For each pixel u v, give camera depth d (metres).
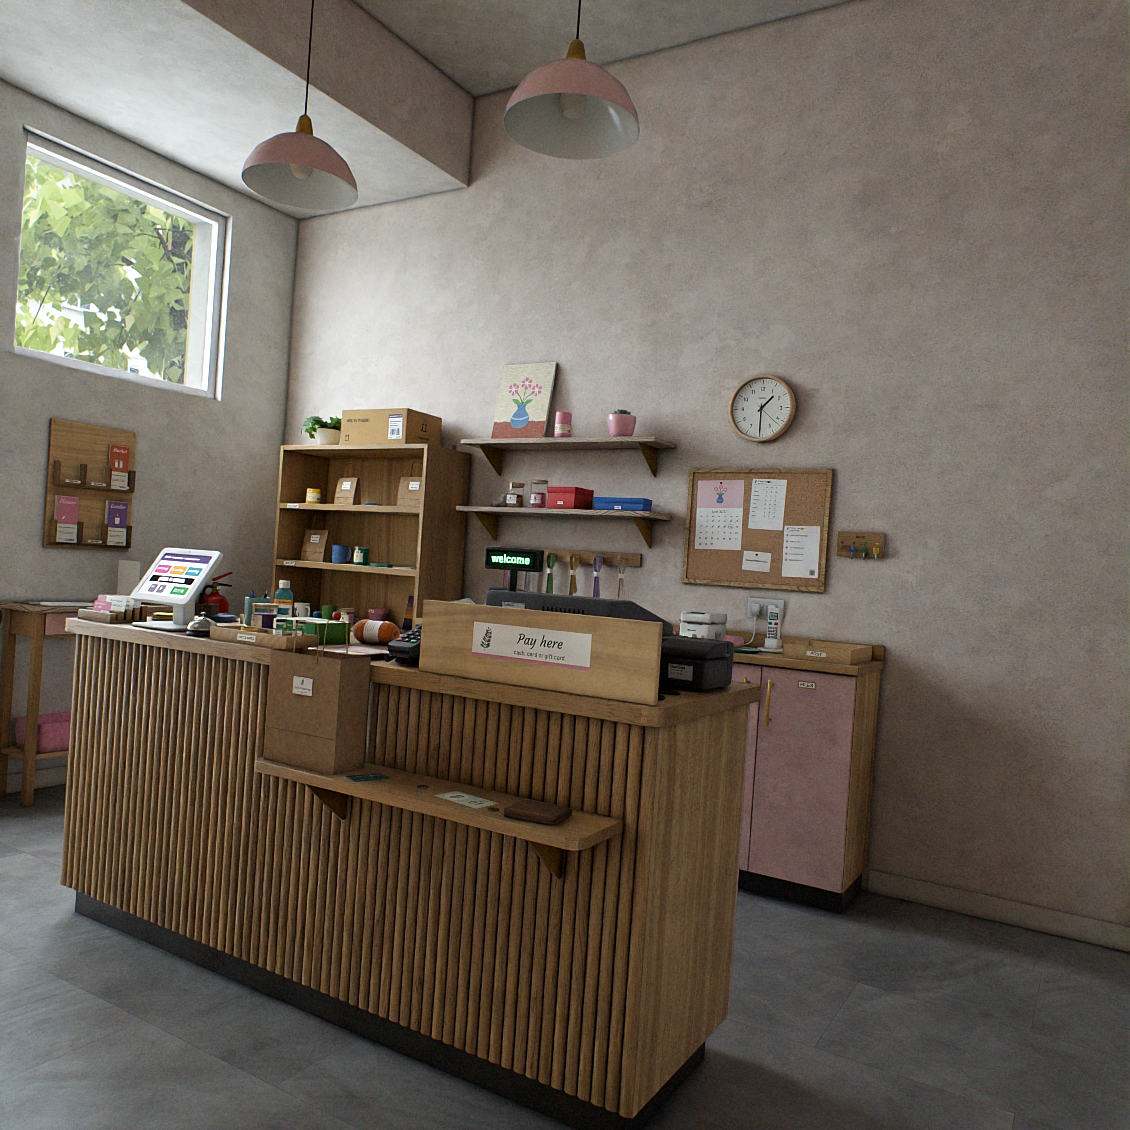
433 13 3.972
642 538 4.106
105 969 2.489
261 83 3.765
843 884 3.245
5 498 4.003
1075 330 3.254
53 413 4.160
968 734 3.394
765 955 2.880
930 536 3.483
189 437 4.773
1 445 3.976
